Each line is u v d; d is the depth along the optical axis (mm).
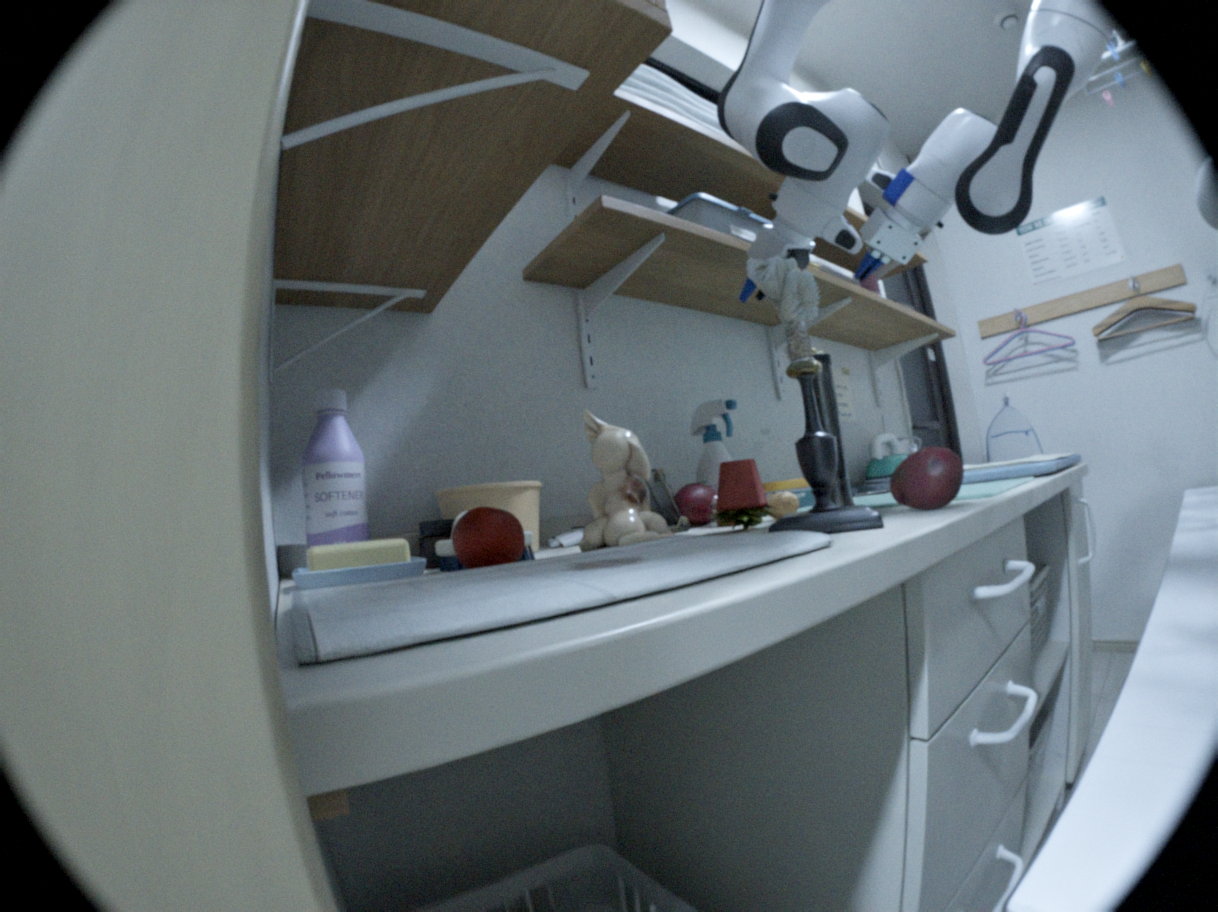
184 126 94
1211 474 1288
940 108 1848
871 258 738
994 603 511
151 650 82
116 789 72
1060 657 851
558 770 754
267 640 97
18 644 66
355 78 287
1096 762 104
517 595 242
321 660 168
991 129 532
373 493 665
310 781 126
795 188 581
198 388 94
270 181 108
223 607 92
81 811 66
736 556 311
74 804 66
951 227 2113
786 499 716
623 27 280
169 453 90
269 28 106
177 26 91
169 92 91
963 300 2114
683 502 793
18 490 70
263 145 106
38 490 73
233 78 101
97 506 80
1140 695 127
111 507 81
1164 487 1441
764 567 304
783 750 509
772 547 332
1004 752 519
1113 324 1535
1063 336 1681
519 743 726
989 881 491
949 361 2163
